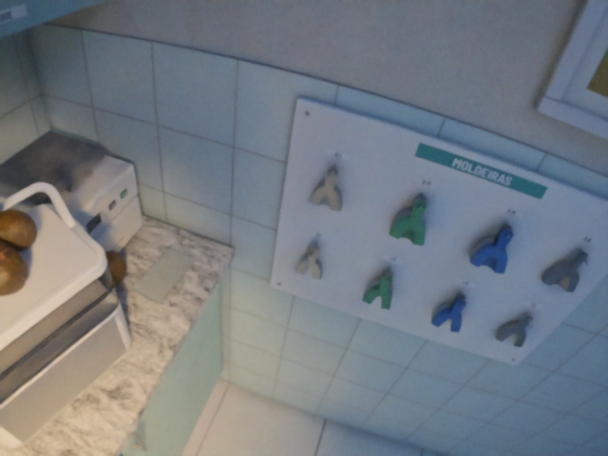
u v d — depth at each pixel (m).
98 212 0.801
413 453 1.514
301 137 0.756
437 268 0.858
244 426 1.511
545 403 1.094
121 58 0.778
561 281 0.756
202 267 0.965
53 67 0.845
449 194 0.734
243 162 0.860
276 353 1.340
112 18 0.730
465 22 0.560
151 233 1.019
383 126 0.690
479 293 0.866
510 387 1.088
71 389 0.646
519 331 0.867
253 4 0.642
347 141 0.732
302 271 0.952
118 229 0.899
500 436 1.298
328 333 1.169
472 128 0.657
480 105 0.635
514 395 1.109
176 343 0.802
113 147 0.953
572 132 0.605
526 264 0.776
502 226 0.715
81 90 0.866
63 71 0.844
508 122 0.636
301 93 0.717
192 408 1.231
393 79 0.657
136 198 0.944
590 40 0.497
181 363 0.994
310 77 0.692
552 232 0.709
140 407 0.688
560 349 0.926
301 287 1.039
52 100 0.915
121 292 0.869
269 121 0.775
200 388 1.262
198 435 1.450
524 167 0.662
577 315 0.838
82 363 0.645
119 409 0.675
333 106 0.704
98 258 0.589
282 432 1.517
